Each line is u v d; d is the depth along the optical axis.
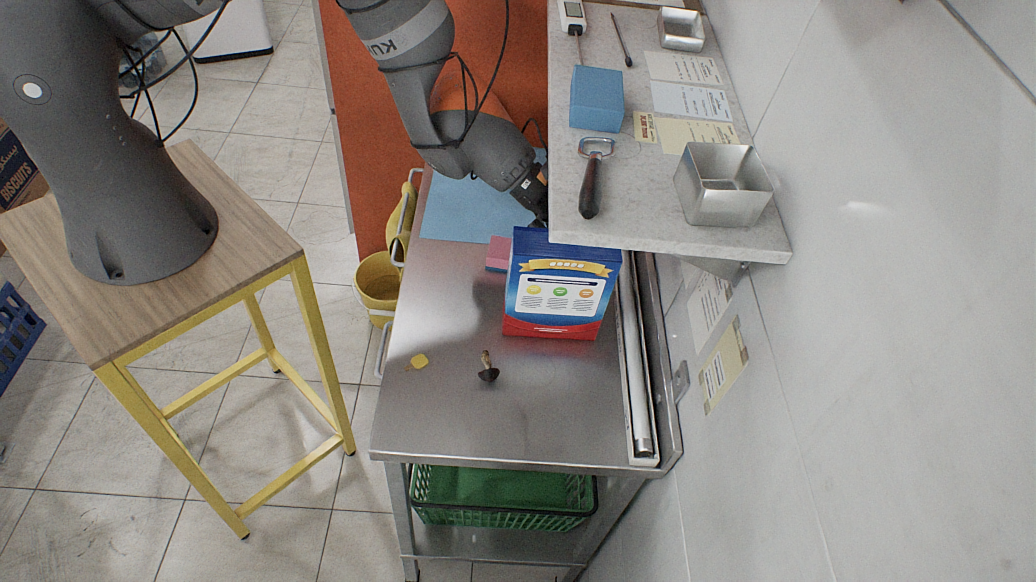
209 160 1.189
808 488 0.540
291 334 1.992
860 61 0.514
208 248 1.048
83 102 0.751
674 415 0.891
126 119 0.832
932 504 0.392
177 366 1.871
